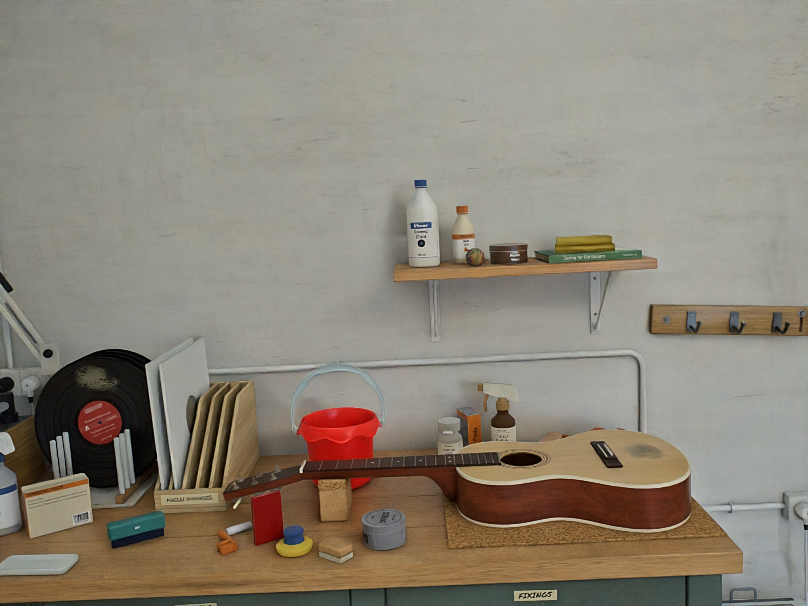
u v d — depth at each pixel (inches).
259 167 73.14
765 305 74.19
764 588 78.19
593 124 72.10
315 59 71.68
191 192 73.58
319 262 74.31
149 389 61.72
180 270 74.63
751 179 72.57
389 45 71.40
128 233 74.22
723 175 72.56
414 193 73.25
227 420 68.34
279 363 75.76
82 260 74.65
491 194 73.15
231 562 53.37
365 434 64.50
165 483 63.24
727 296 74.13
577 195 73.03
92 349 75.86
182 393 65.90
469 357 74.87
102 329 75.57
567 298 74.41
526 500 56.12
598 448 60.77
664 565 51.27
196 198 73.65
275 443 76.90
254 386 76.12
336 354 75.54
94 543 57.65
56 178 73.60
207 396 70.20
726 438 76.08
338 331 75.22
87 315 75.40
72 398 67.77
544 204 73.20
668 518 54.28
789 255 73.49
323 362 75.67
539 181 72.91
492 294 74.47
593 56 71.25
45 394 67.81
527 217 73.39
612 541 53.51
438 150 72.66
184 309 75.16
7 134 73.09
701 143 72.18
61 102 72.60
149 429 67.77
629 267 65.45
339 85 71.98
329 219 73.72
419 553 53.25
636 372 75.31
